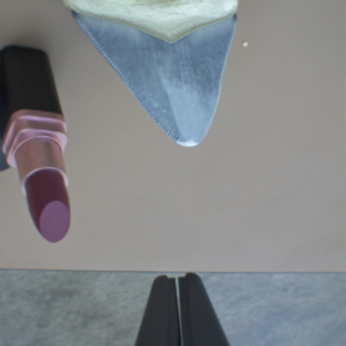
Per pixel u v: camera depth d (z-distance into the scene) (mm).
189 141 234
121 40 242
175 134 234
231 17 259
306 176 372
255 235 394
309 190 380
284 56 314
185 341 104
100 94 304
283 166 362
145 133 325
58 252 365
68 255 368
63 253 366
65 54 286
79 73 294
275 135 346
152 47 243
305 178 373
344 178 380
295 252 414
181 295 113
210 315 107
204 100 241
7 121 260
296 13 300
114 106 310
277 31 304
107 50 242
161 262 390
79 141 319
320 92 334
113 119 315
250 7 293
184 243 384
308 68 322
